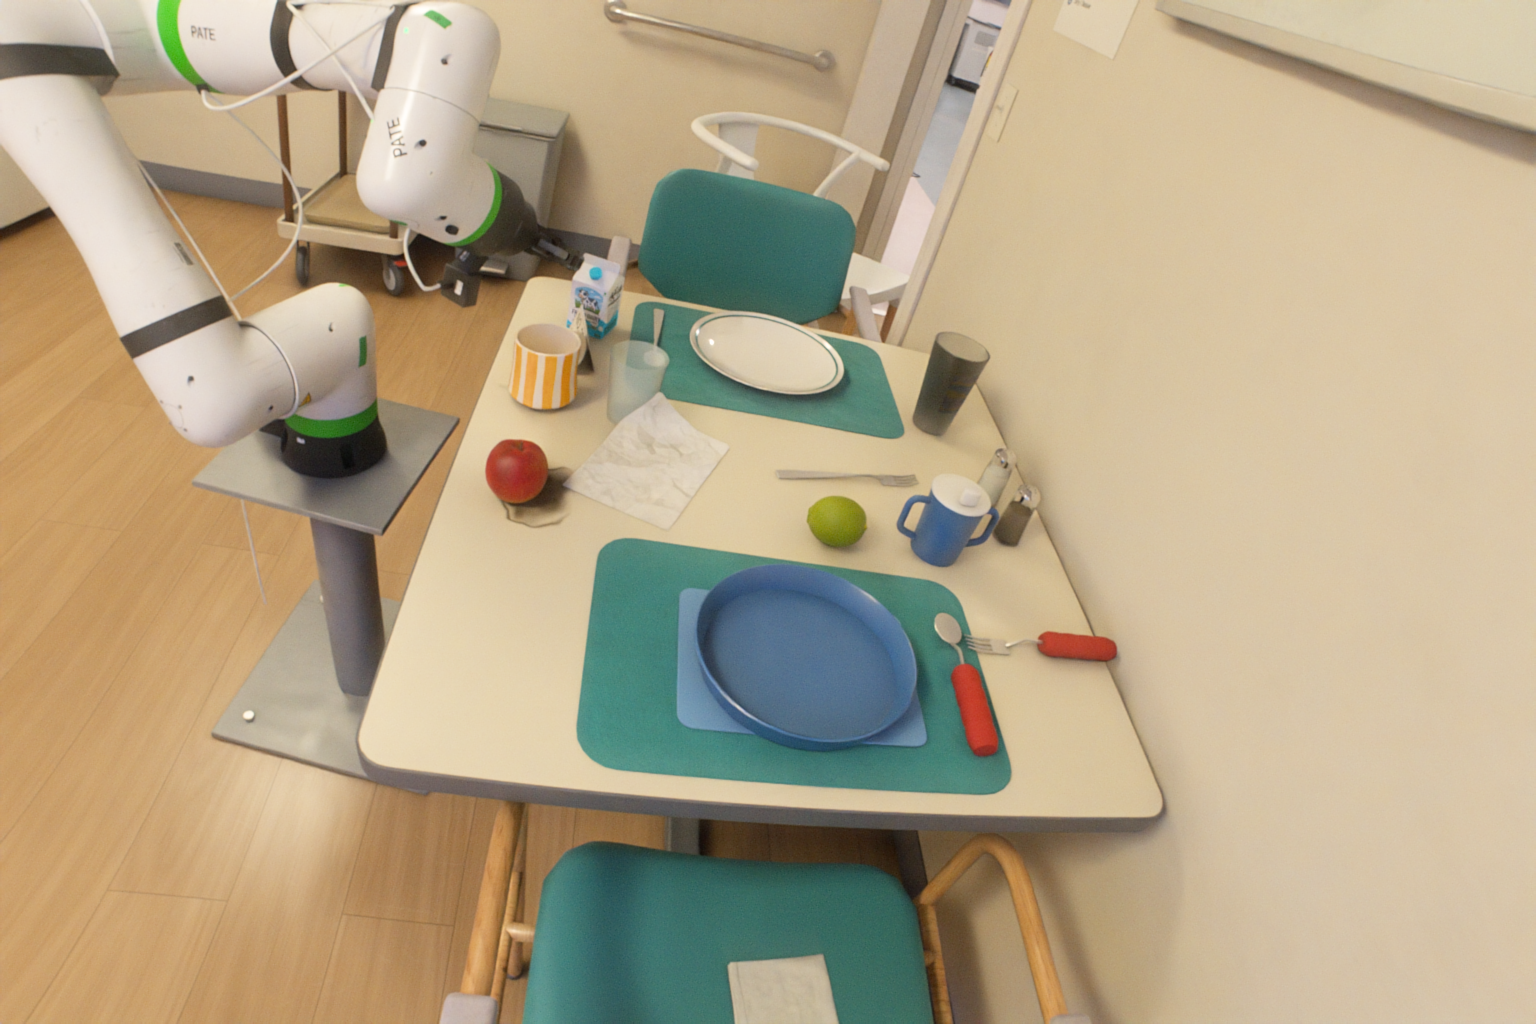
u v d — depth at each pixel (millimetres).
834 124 2893
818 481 1091
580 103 2756
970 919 1230
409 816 1325
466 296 921
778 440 1139
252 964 1070
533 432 1006
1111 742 868
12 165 2211
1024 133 1449
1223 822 771
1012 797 776
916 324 1894
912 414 1301
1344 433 697
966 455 1250
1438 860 545
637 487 978
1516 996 482
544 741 687
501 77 2663
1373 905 589
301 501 1049
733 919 903
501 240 885
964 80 10757
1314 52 726
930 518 990
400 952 1152
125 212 766
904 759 777
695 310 1371
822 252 1729
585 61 2661
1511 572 528
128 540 1560
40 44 704
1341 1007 597
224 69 791
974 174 1664
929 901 1017
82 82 736
